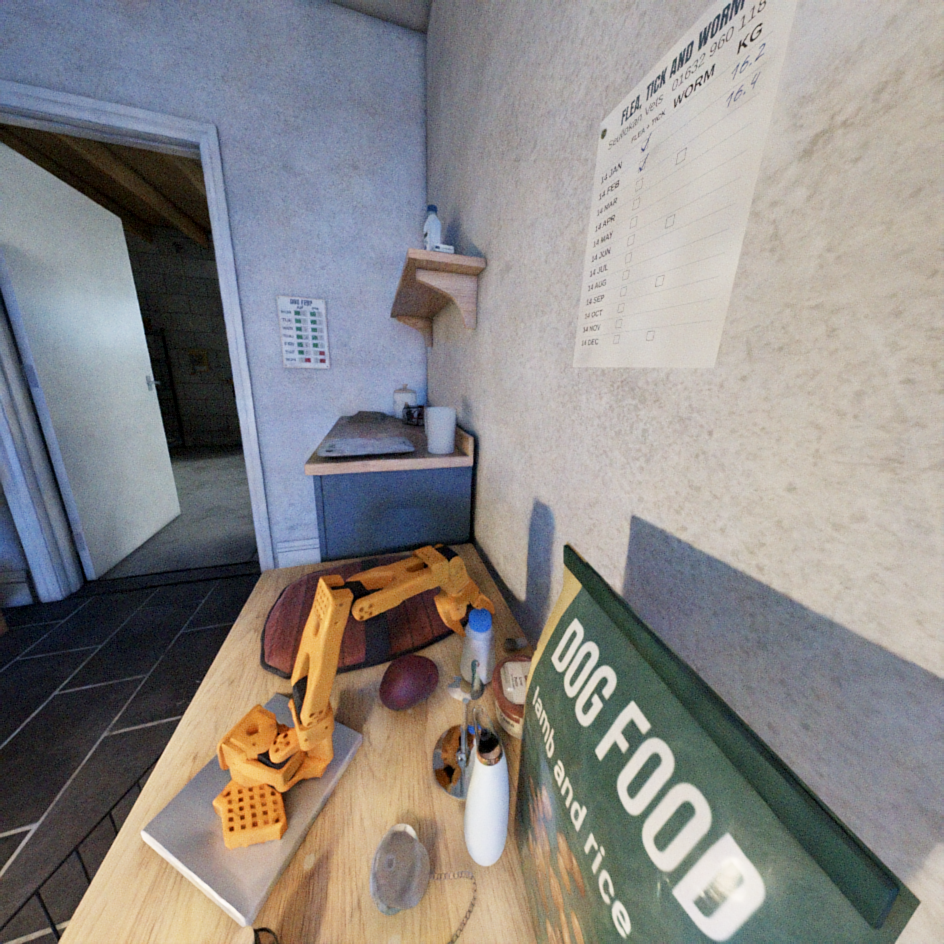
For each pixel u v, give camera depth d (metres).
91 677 1.136
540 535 0.590
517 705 0.423
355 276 1.551
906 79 0.174
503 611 0.671
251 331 1.483
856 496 0.198
